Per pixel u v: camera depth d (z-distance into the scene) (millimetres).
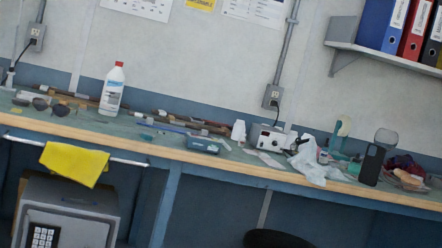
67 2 2375
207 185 2659
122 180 2567
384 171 2528
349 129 2593
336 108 2728
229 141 2320
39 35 2327
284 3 2574
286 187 2029
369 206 2118
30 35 2319
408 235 2561
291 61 2636
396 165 2604
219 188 2674
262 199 2732
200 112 2587
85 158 1755
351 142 2778
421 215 2177
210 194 2670
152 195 2610
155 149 1852
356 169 2289
